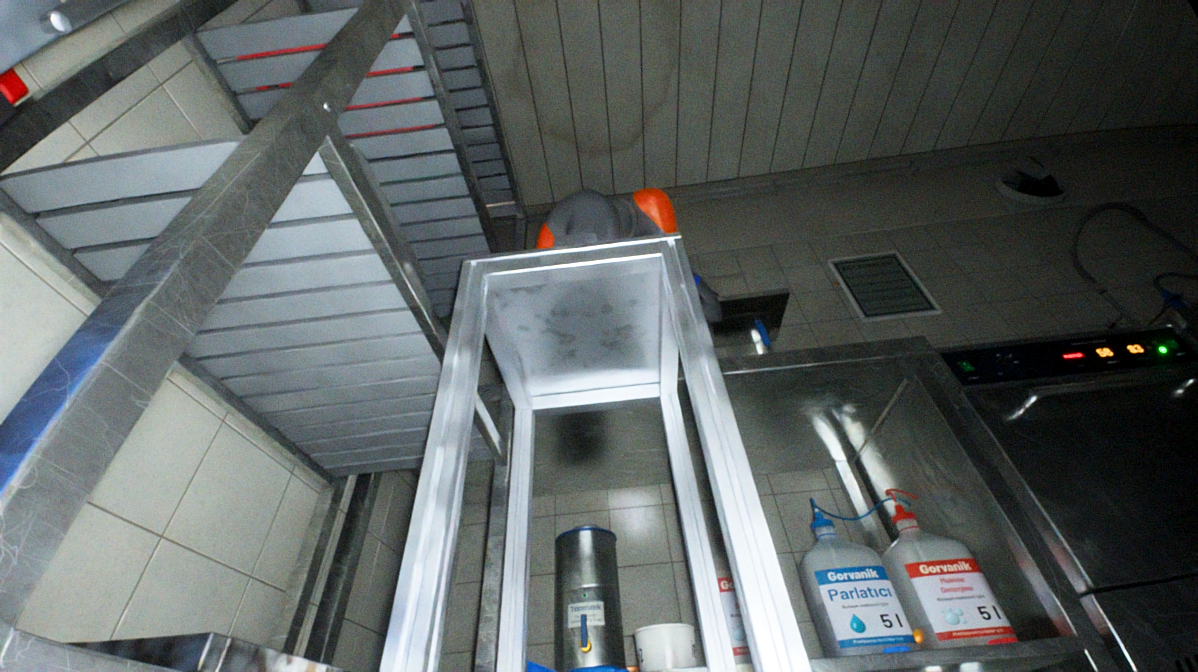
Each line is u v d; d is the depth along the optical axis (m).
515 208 1.657
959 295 2.226
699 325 0.670
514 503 0.958
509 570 0.876
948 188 2.748
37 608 0.550
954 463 1.178
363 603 1.197
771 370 1.207
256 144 0.403
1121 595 0.848
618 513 1.734
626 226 1.345
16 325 0.563
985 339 2.053
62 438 0.227
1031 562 0.902
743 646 1.015
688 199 2.873
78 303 0.636
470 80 1.347
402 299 0.687
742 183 3.018
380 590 1.279
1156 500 0.930
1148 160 2.726
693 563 0.852
